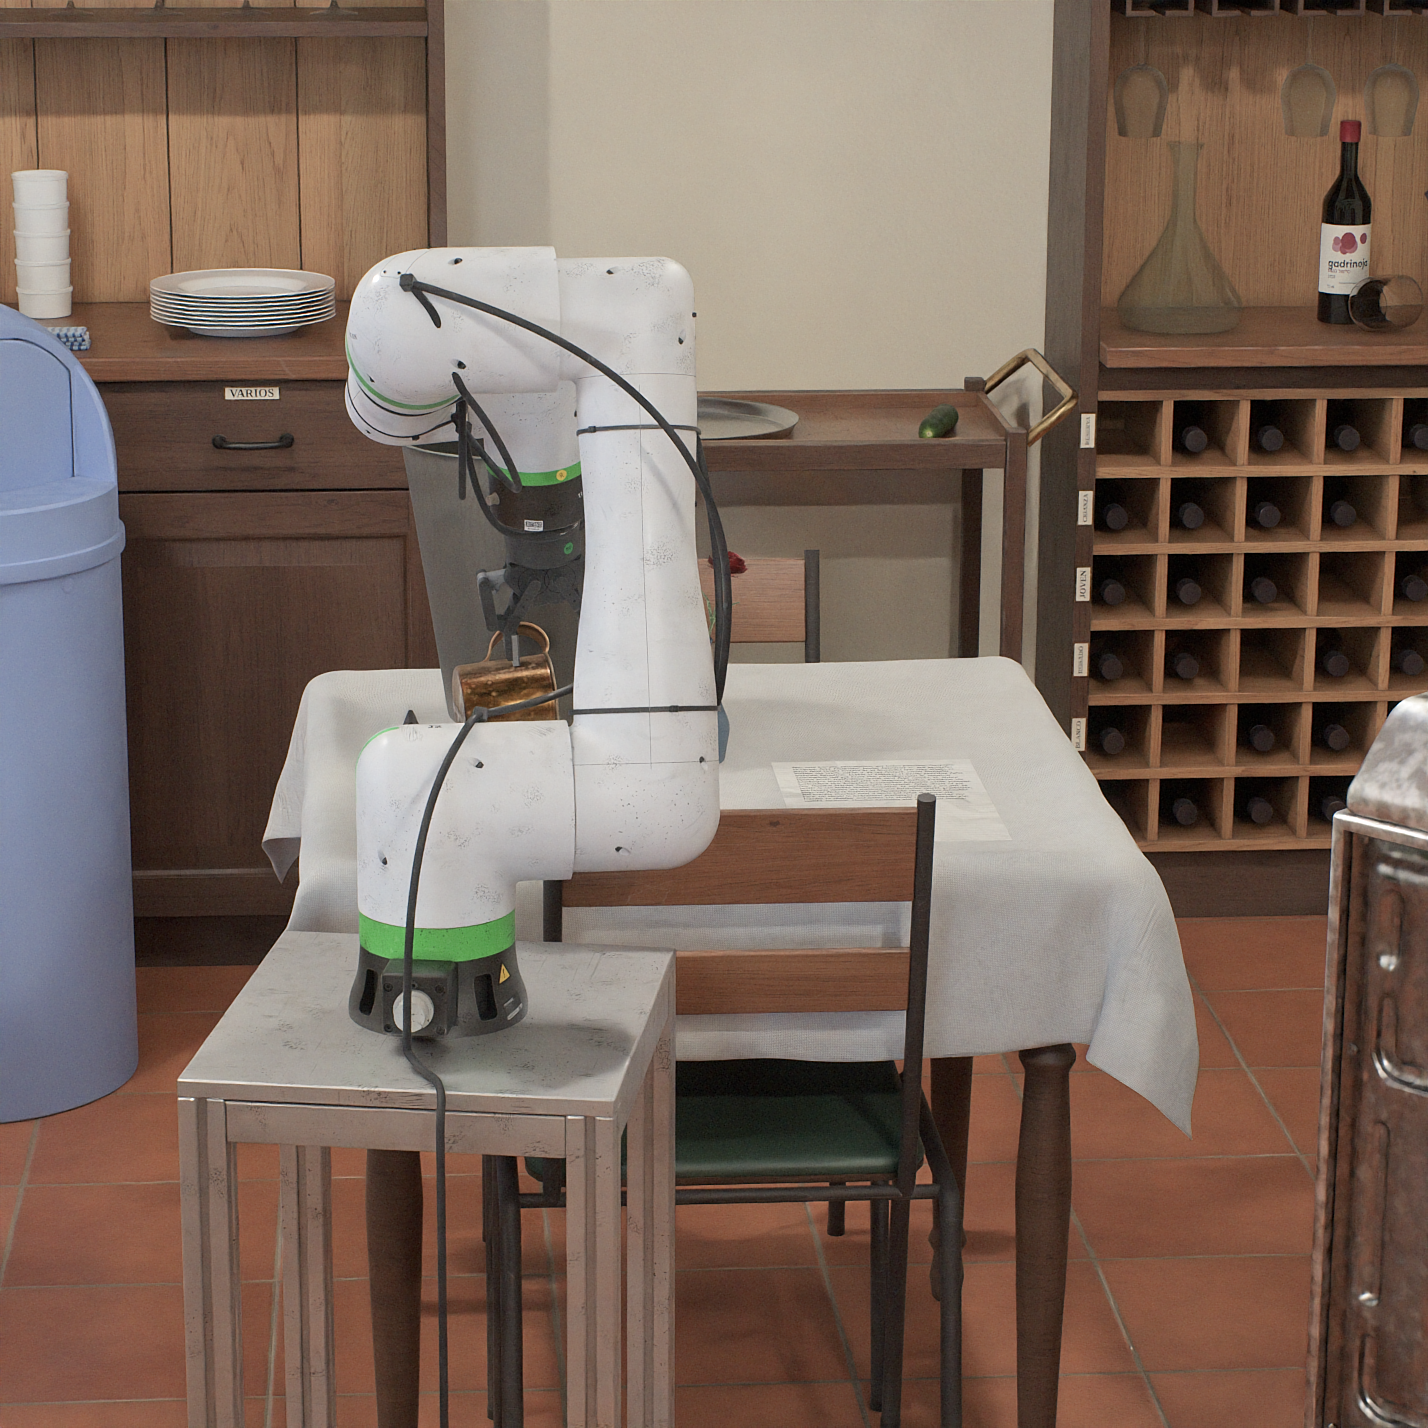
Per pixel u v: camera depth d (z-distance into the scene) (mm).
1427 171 6138
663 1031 3593
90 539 5156
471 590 4165
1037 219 6135
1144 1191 5033
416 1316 3943
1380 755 3514
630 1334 3676
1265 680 6090
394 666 5738
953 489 6240
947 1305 3828
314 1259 3695
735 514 6224
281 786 4540
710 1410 4398
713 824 3393
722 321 6141
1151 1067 3788
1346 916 3570
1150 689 6025
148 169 5986
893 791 4055
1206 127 6094
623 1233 4892
